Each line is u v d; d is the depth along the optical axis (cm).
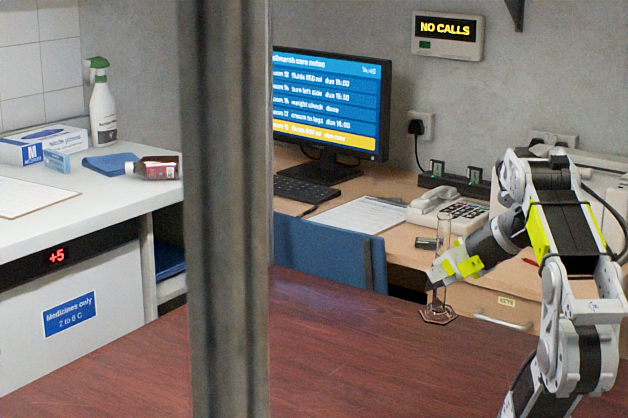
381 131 254.6
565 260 98.0
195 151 26.0
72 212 187.9
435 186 260.5
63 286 189.9
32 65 239.1
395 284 286.5
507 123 259.3
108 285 201.5
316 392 153.1
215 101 24.9
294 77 271.3
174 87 289.5
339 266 214.6
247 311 28.1
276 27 301.5
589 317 87.3
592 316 87.2
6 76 232.6
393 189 261.6
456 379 157.9
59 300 189.6
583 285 192.1
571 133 248.0
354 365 162.9
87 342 199.1
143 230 207.5
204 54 25.3
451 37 258.9
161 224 248.4
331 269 216.6
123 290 206.0
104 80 240.4
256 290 27.8
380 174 277.2
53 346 190.5
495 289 195.8
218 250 26.4
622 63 234.0
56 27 243.4
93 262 196.1
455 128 270.2
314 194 251.4
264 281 28.0
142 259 210.4
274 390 153.6
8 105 235.0
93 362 162.1
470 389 154.5
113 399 149.4
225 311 26.9
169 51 284.2
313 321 181.0
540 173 104.3
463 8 258.1
